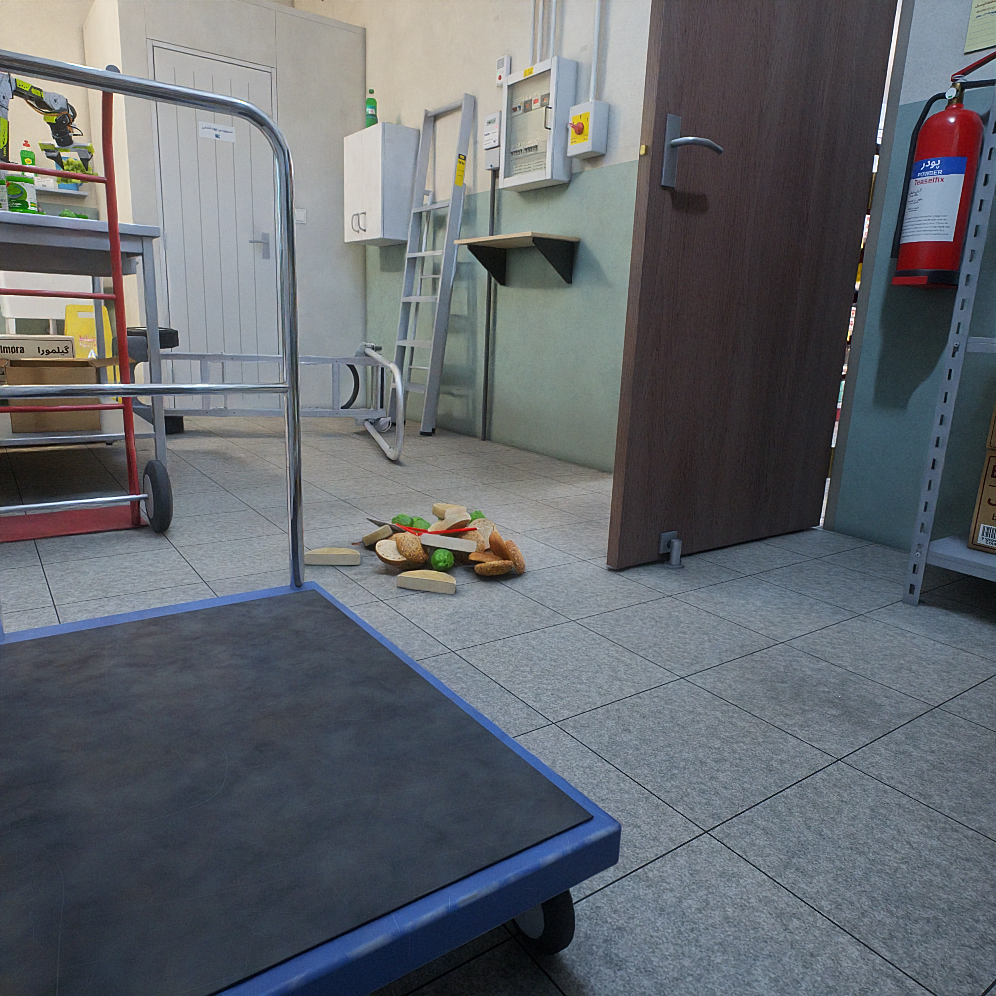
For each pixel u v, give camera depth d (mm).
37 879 579
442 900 579
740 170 1830
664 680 1318
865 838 924
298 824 654
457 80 3814
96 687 874
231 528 2131
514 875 610
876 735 1164
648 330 1767
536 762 767
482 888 594
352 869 603
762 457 2140
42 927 535
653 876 844
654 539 1943
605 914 787
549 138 3115
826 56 1923
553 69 3052
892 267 2138
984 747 1143
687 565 1969
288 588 1224
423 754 767
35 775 707
